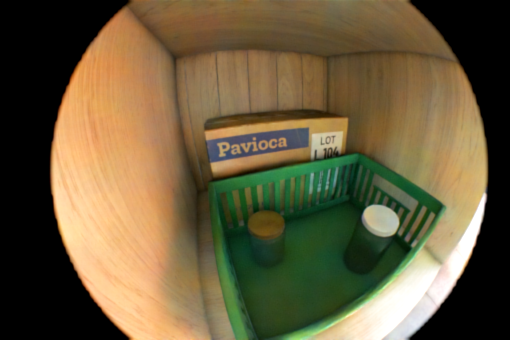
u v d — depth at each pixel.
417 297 0.161
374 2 0.093
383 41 0.228
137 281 0.087
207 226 0.432
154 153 0.219
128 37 0.092
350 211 0.448
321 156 0.447
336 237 0.370
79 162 0.054
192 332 0.123
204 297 0.245
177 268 0.194
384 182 0.425
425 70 0.203
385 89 0.347
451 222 0.195
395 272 0.121
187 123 0.478
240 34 0.289
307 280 0.276
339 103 0.546
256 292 0.258
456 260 0.218
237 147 0.362
